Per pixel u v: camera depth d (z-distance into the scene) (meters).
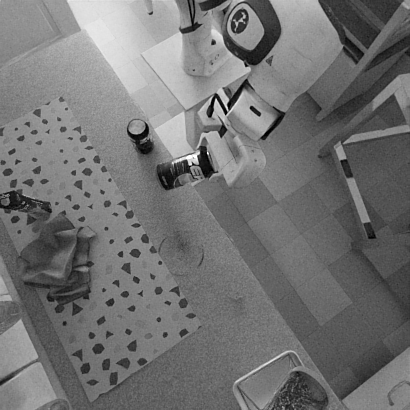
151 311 0.717
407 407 1.113
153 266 0.746
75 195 0.797
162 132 1.829
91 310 0.719
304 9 0.346
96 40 2.034
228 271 0.744
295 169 1.773
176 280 0.739
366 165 1.779
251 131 0.399
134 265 0.747
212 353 0.694
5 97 0.883
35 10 1.528
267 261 1.628
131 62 1.984
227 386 0.676
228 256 0.754
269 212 1.703
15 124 0.856
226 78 1.077
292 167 1.777
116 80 0.897
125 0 2.128
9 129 0.851
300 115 1.872
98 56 0.921
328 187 1.742
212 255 0.755
